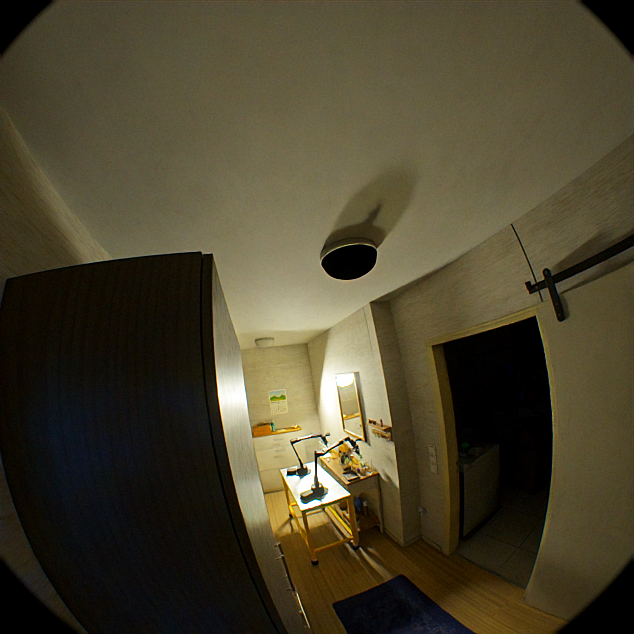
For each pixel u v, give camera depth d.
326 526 1.924
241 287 1.233
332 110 0.376
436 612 0.489
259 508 0.545
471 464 1.427
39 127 0.147
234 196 0.586
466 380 3.440
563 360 0.616
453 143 0.460
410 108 0.369
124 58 0.147
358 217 0.785
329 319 2.417
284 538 1.739
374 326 1.923
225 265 0.964
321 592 0.926
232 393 0.491
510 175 0.554
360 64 0.272
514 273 0.903
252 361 3.727
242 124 0.375
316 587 0.989
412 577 0.915
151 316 0.287
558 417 0.596
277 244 0.882
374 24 0.189
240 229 0.743
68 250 0.410
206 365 0.295
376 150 0.496
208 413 0.280
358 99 0.351
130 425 0.231
